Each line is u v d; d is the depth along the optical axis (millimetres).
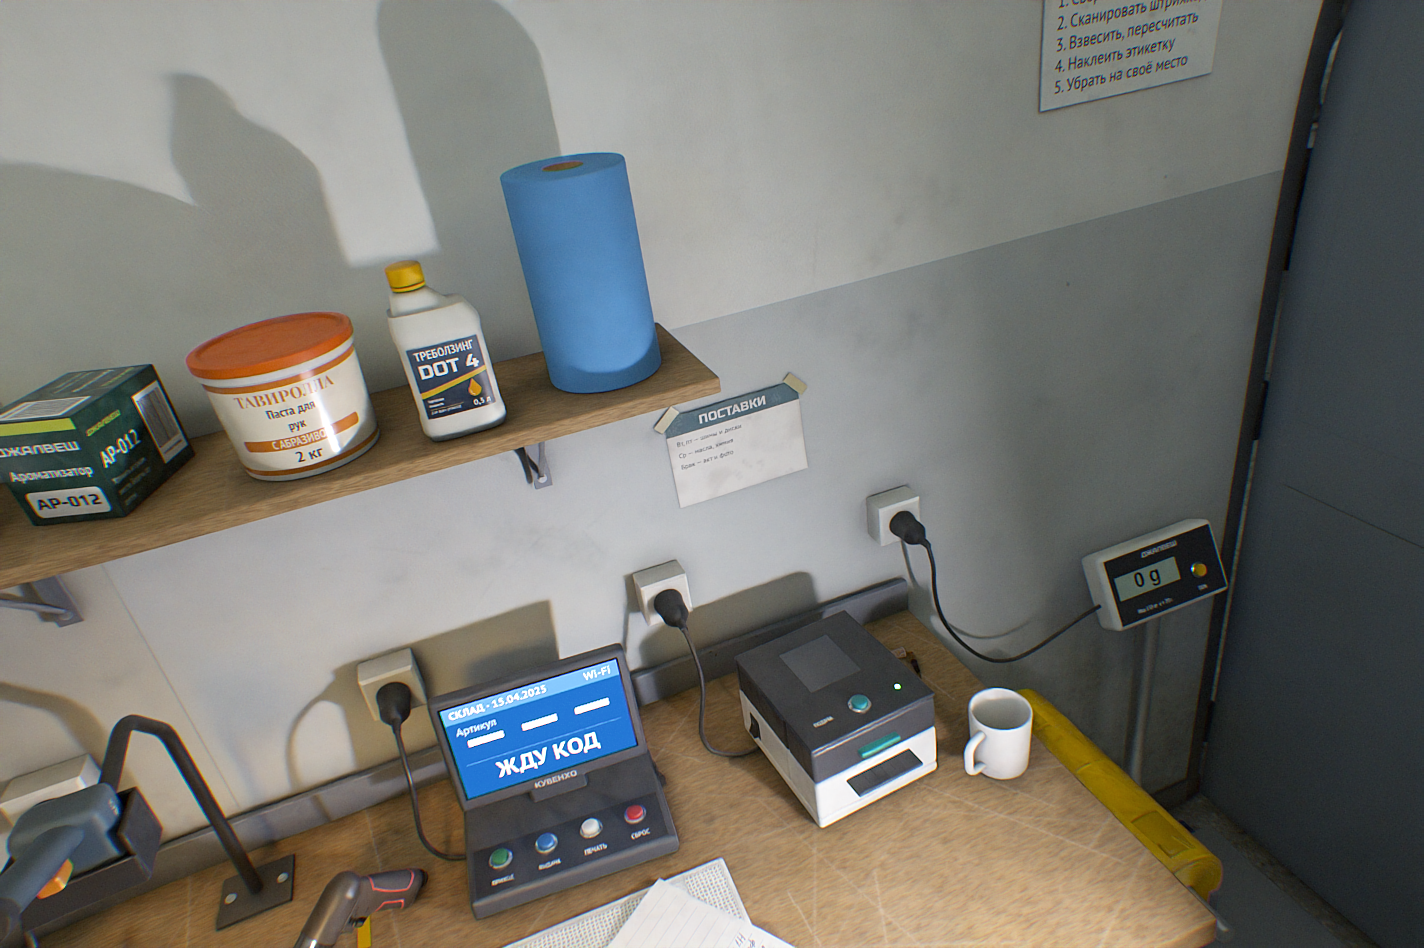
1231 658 1998
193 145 959
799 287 1280
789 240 1245
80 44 900
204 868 1296
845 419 1403
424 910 1187
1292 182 1523
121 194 955
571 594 1355
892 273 1325
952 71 1229
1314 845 1947
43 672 1128
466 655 1333
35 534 894
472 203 1079
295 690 1258
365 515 1190
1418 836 1724
